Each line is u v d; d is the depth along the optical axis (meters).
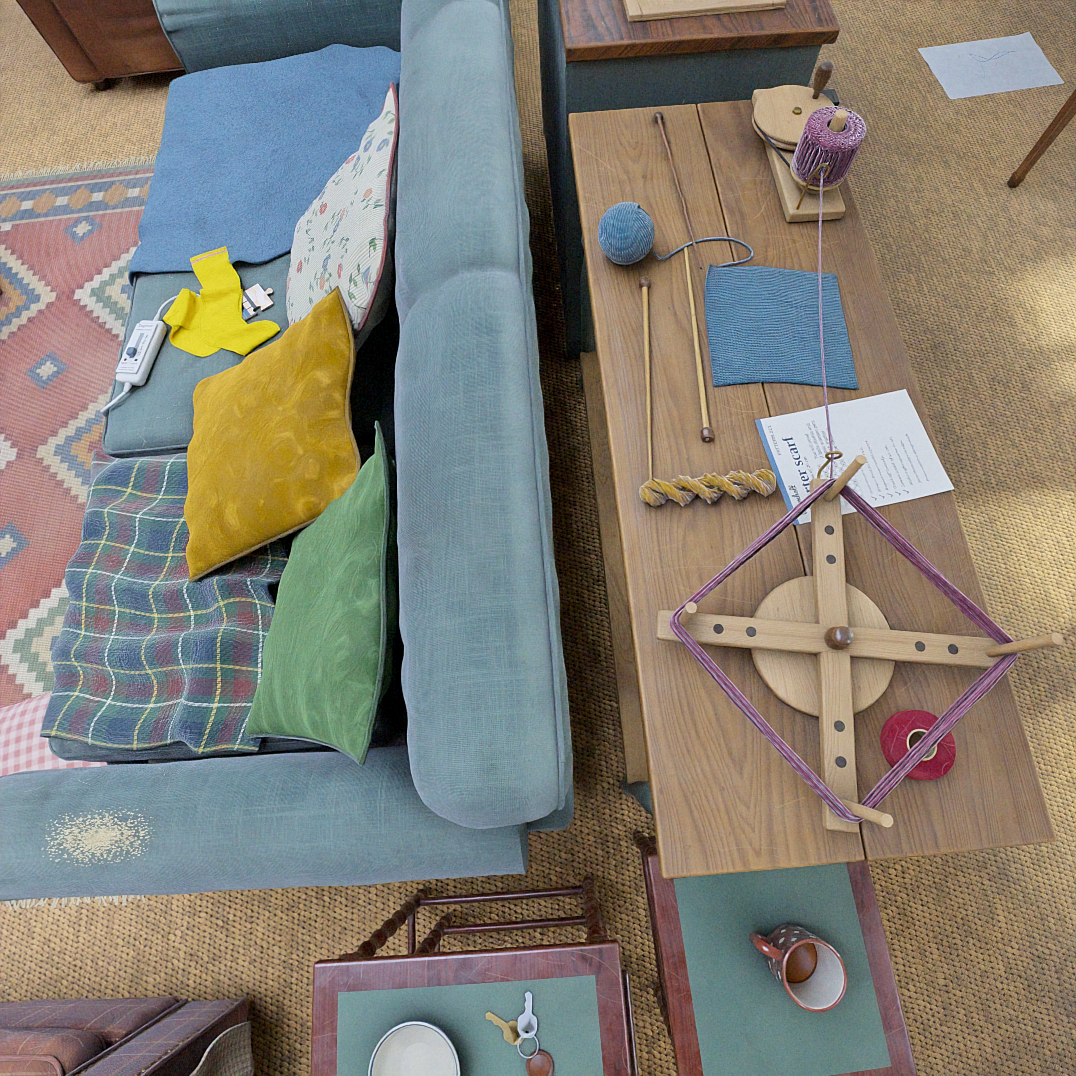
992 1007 1.190
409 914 1.119
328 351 1.001
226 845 0.779
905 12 2.194
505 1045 0.743
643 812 1.336
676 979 0.861
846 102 2.041
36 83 2.230
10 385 1.764
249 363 1.078
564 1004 0.756
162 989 1.249
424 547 0.684
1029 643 0.585
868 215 1.872
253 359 1.080
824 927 0.876
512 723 0.590
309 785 0.806
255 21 1.479
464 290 0.765
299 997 1.239
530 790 0.577
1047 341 1.701
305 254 1.122
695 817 0.643
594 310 0.864
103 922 1.295
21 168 2.077
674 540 0.745
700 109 0.991
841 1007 0.842
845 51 2.128
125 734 0.983
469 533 0.658
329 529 0.897
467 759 0.582
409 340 0.786
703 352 0.833
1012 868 1.272
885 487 0.758
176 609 1.070
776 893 0.893
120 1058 0.890
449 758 0.589
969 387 1.660
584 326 1.423
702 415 0.790
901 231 1.847
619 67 0.982
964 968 1.215
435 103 0.891
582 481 1.604
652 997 1.220
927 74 2.078
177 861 0.784
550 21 1.231
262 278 1.311
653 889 0.901
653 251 0.867
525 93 2.102
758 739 0.666
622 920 1.268
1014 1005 1.189
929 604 0.709
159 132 2.107
